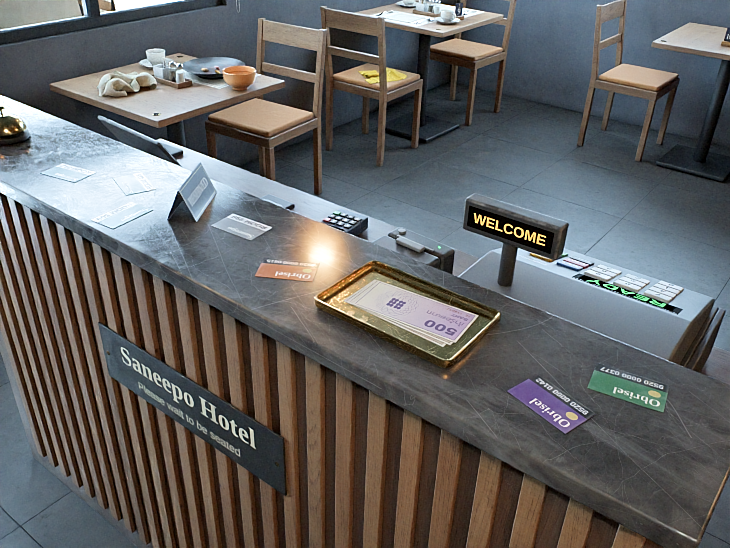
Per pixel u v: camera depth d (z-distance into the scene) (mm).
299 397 1117
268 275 1019
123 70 3140
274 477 1239
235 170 1939
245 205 1214
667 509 676
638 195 3934
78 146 1423
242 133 3402
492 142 4580
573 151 4482
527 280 1124
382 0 4678
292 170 4101
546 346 893
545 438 753
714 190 4020
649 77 4301
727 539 1972
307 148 4402
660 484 703
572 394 815
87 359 1556
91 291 1403
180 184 1280
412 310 943
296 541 1295
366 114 4570
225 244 1095
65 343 1609
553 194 3914
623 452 739
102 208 1189
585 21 4869
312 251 1084
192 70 3090
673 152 4431
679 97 4691
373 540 1130
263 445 1217
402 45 5036
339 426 1060
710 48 3797
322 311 946
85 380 1617
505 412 786
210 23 3619
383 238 1374
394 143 4517
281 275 1020
